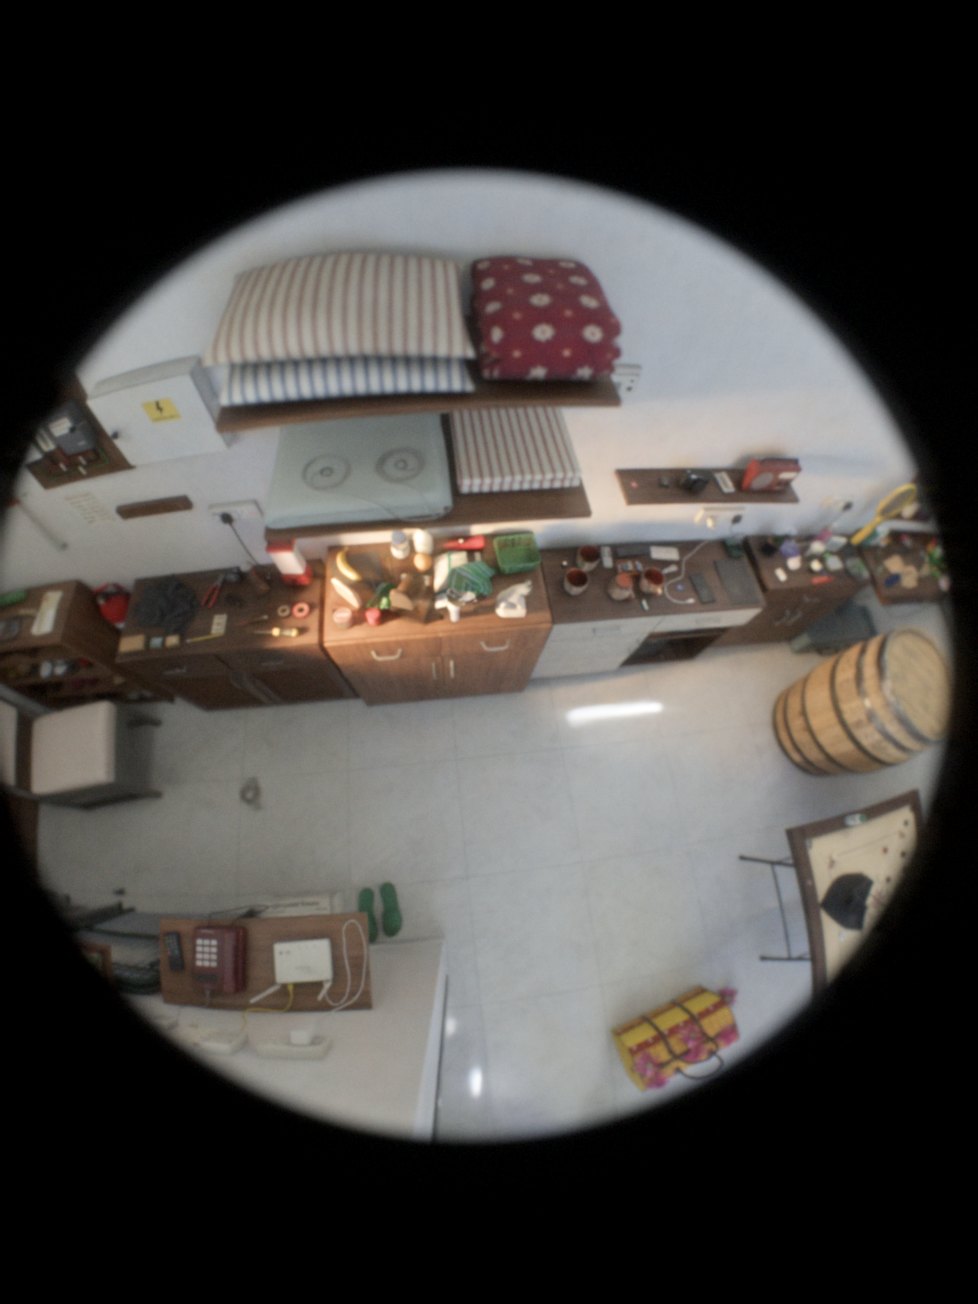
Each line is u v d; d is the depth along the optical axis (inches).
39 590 66.51
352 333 28.25
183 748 91.17
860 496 69.61
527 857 84.54
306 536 42.88
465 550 70.92
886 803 64.05
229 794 87.68
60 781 69.08
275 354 28.46
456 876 82.84
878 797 89.33
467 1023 72.21
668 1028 64.58
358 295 27.91
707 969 75.90
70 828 82.54
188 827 84.54
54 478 46.97
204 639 66.79
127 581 71.61
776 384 48.37
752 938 78.03
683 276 36.38
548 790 89.89
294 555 64.13
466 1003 73.65
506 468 44.39
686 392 49.68
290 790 88.53
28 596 66.00
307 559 73.33
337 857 83.59
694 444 57.73
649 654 98.08
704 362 45.77
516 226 32.13
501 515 43.99
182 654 65.65
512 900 81.27
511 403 34.01
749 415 53.12
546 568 75.52
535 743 93.83
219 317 35.96
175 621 67.02
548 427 47.22
